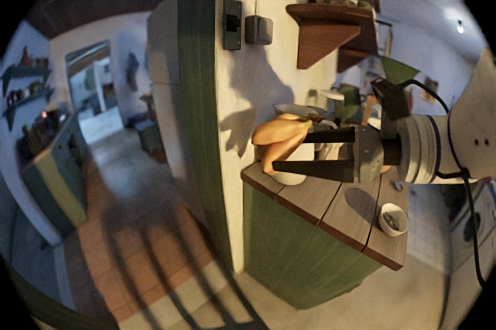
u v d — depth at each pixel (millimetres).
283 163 246
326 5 260
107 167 1851
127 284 760
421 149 123
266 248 611
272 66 408
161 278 873
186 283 875
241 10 243
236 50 303
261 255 676
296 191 422
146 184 1645
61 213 830
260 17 265
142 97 1976
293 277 572
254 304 792
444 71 996
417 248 884
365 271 304
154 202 1449
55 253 640
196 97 397
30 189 488
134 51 2411
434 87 1300
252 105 416
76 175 1218
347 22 305
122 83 2551
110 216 1223
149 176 1758
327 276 420
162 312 665
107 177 1681
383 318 510
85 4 667
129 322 522
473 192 534
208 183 561
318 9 280
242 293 855
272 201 458
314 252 420
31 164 489
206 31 274
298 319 686
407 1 598
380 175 475
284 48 410
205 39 286
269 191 433
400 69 435
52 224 726
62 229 838
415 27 1046
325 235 366
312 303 571
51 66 1054
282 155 261
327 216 352
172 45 541
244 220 631
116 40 1979
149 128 1914
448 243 724
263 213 516
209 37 277
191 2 257
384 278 782
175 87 653
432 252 764
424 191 1503
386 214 314
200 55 319
